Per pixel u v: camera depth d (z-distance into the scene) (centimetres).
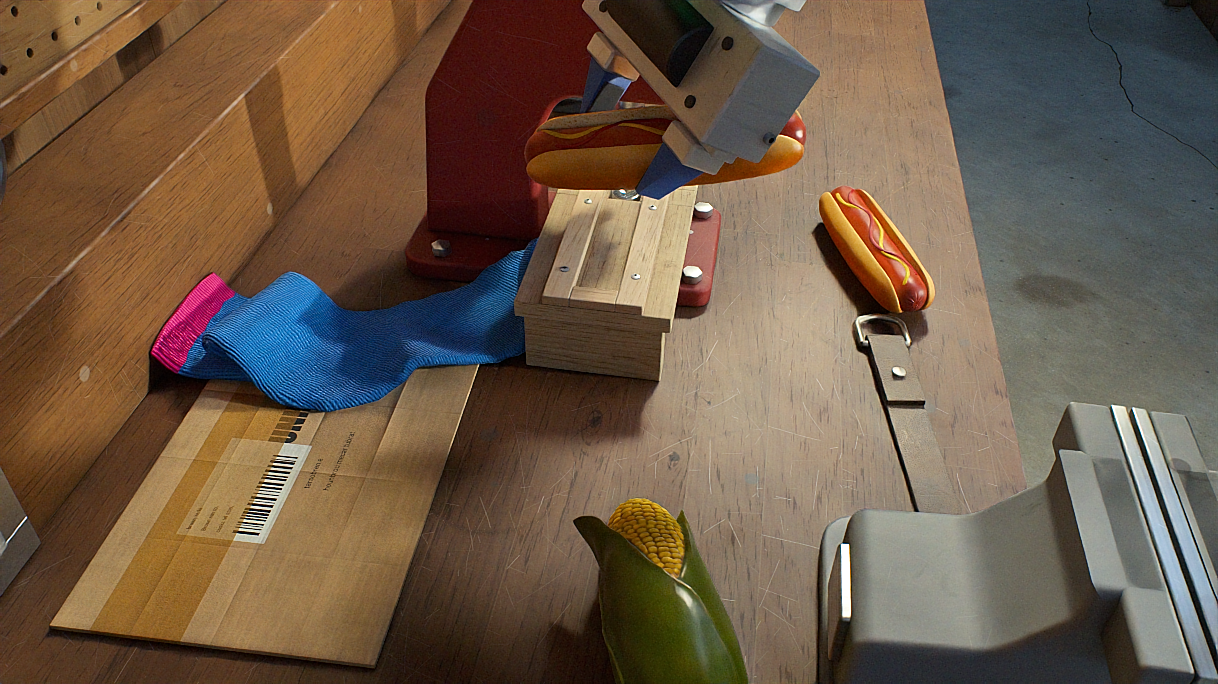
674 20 46.2
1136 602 37.4
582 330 63.8
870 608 43.6
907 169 87.4
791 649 50.1
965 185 261.8
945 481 58.5
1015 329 215.3
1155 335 214.3
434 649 49.8
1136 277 230.7
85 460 58.3
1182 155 275.8
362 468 58.7
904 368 65.6
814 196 83.7
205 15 82.5
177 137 66.3
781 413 63.3
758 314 71.2
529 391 64.6
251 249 75.3
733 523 56.3
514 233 74.5
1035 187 261.4
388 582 52.5
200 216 67.6
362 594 51.9
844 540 48.9
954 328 70.2
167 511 56.0
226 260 71.8
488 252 73.9
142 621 50.4
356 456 59.4
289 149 79.6
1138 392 200.1
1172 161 273.1
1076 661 40.5
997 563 44.1
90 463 58.8
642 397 64.3
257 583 52.3
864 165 87.8
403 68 101.9
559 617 51.4
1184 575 38.9
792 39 108.9
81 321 56.5
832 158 88.7
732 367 66.7
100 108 69.4
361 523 55.5
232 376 64.0
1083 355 208.8
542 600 52.2
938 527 46.7
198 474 58.2
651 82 48.7
